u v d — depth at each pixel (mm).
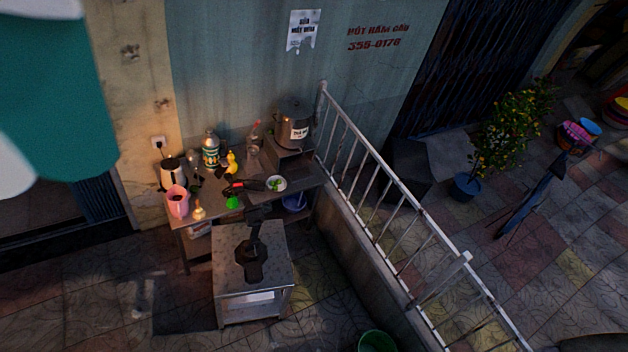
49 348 2067
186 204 2052
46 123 302
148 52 1729
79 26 259
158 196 2567
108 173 2439
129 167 2223
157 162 2316
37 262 2386
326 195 2806
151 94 1920
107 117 337
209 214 2163
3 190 331
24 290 2256
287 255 2158
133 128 2022
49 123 304
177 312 2406
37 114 292
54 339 2097
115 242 2652
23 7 223
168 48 1771
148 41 1685
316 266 2865
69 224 2648
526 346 1455
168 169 2068
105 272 2470
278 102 2283
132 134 2049
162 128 2132
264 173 2477
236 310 2363
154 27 1647
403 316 2244
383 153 3721
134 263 2576
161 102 1992
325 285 2769
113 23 1516
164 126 2128
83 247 2552
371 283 2516
